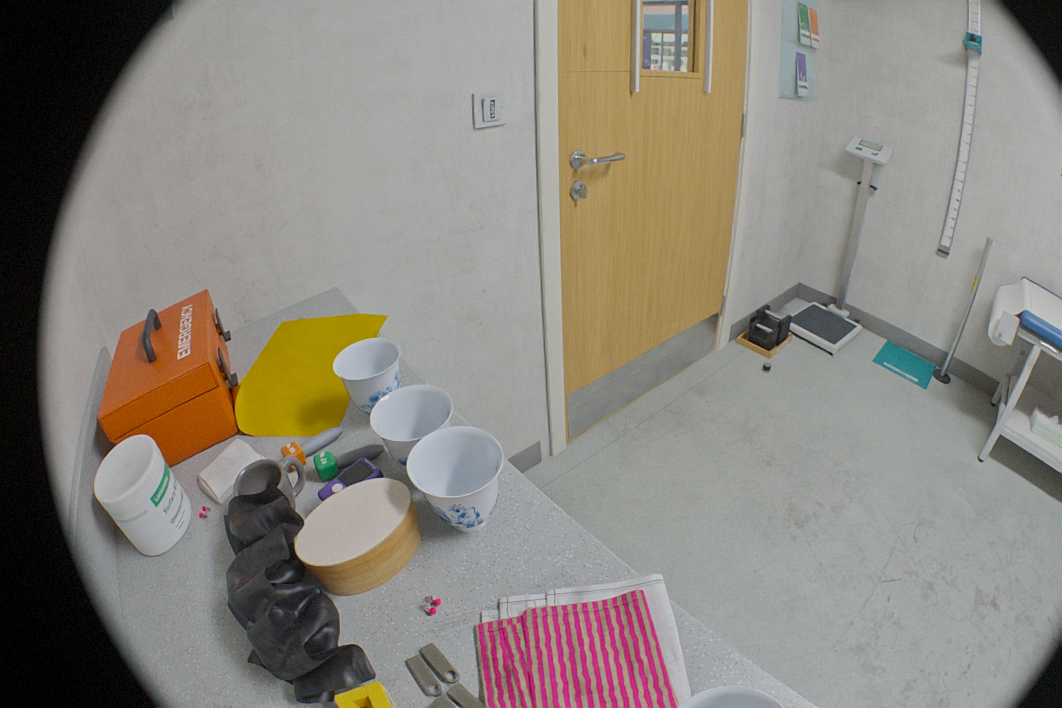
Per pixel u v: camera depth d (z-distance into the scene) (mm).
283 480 393
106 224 519
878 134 1978
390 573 376
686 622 353
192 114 570
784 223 2288
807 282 2695
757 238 2146
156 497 339
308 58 683
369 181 909
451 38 863
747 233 2062
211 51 532
